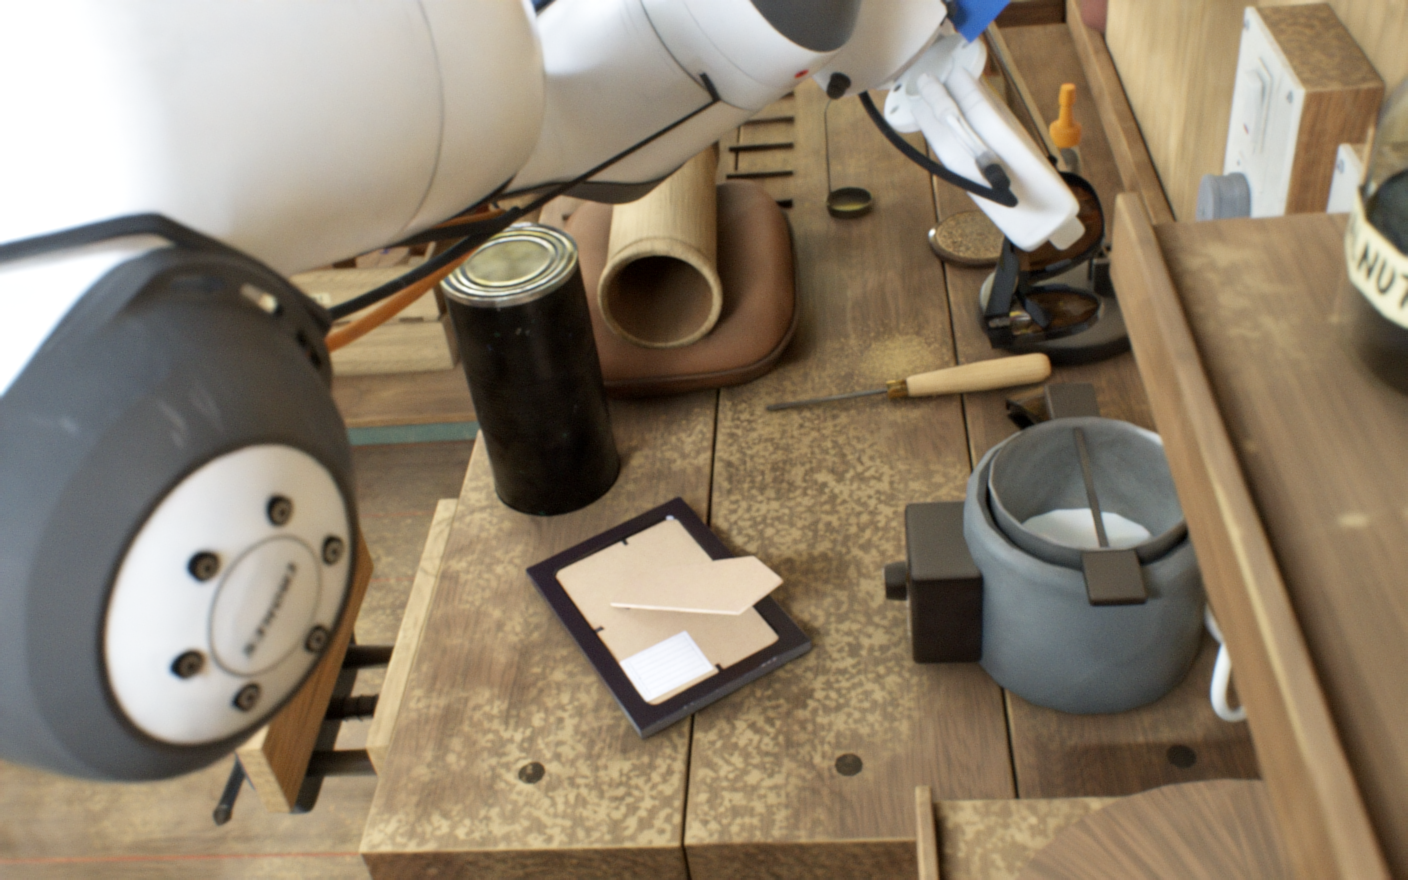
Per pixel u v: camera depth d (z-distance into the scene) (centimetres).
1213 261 43.7
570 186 61.7
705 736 89.1
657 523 103.8
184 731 30.0
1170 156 124.3
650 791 86.2
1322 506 34.9
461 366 229.0
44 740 28.3
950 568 85.8
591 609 97.6
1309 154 76.3
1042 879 57.9
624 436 113.6
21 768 194.9
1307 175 77.1
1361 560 33.4
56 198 32.3
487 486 110.5
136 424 28.3
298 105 35.1
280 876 176.7
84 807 188.5
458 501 109.6
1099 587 77.6
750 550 101.8
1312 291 41.9
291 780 96.8
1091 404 89.9
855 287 126.9
